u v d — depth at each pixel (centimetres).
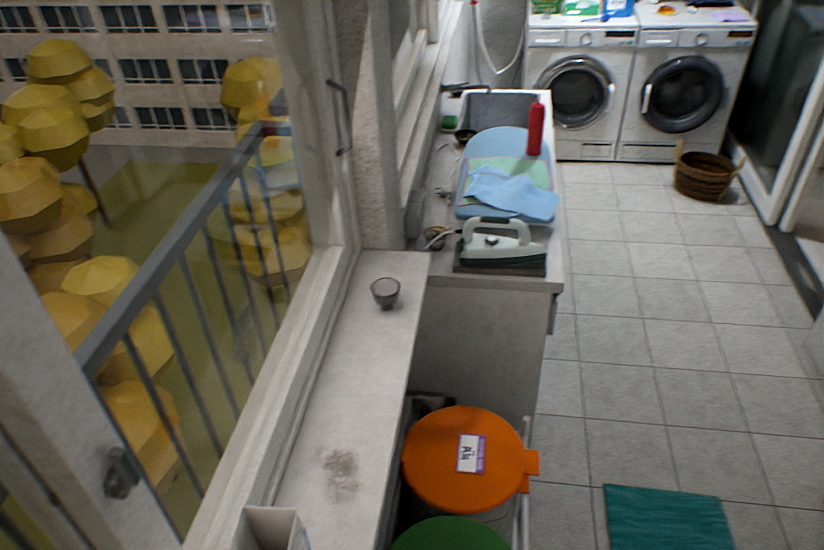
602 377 249.9
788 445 220.9
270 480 100.7
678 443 223.8
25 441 49.9
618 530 198.1
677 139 369.9
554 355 260.6
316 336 122.2
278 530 76.4
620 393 243.0
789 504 203.4
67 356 50.6
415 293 138.8
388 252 151.4
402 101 210.2
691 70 340.2
